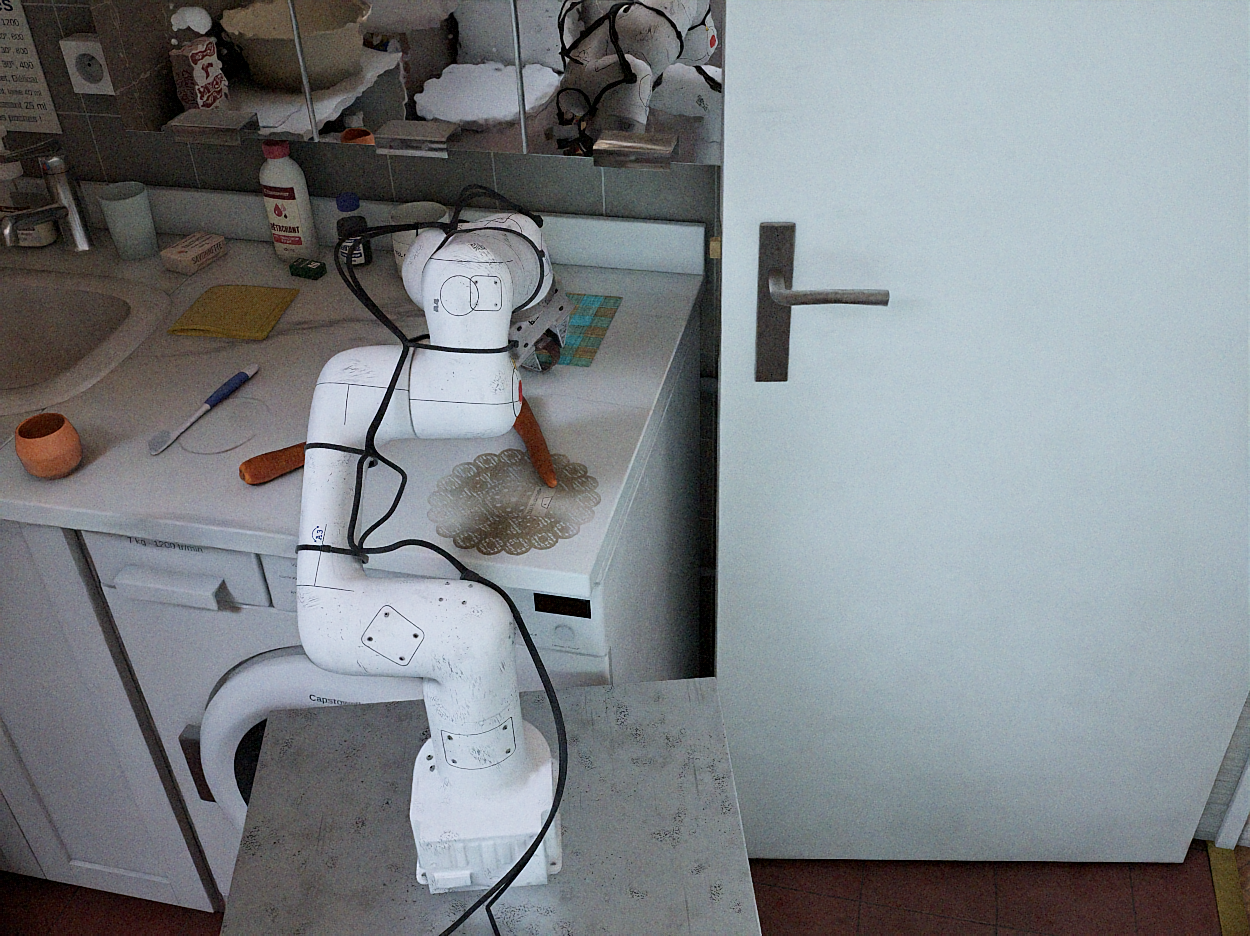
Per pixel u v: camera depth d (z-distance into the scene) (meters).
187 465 1.316
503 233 1.092
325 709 1.256
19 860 1.821
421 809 1.058
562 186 1.620
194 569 1.339
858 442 1.434
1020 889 1.861
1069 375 1.370
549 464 1.265
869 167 1.234
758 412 1.414
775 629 1.617
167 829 1.674
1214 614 1.574
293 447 1.294
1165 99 1.182
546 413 1.375
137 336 1.532
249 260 1.712
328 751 1.211
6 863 1.837
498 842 1.040
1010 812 1.822
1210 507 1.472
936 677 1.660
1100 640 1.608
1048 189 1.240
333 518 0.987
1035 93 1.183
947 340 1.349
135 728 1.548
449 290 0.982
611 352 1.477
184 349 1.518
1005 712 1.695
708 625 2.031
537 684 1.327
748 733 1.740
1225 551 1.511
